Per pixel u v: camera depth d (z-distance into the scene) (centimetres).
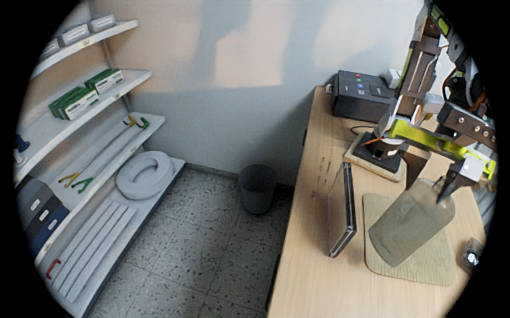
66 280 102.6
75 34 77.7
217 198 167.1
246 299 117.0
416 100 49.9
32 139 78.1
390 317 35.9
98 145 126.8
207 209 159.8
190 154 175.4
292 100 115.8
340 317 36.6
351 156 65.8
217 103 131.5
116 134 134.7
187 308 112.6
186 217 154.8
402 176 61.8
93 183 104.8
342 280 41.5
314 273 42.6
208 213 157.4
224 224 151.1
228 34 100.1
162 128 162.6
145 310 110.4
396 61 86.7
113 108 140.5
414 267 42.2
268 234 146.0
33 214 72.8
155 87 136.0
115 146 126.0
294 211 53.3
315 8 82.3
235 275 126.6
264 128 134.7
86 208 134.2
